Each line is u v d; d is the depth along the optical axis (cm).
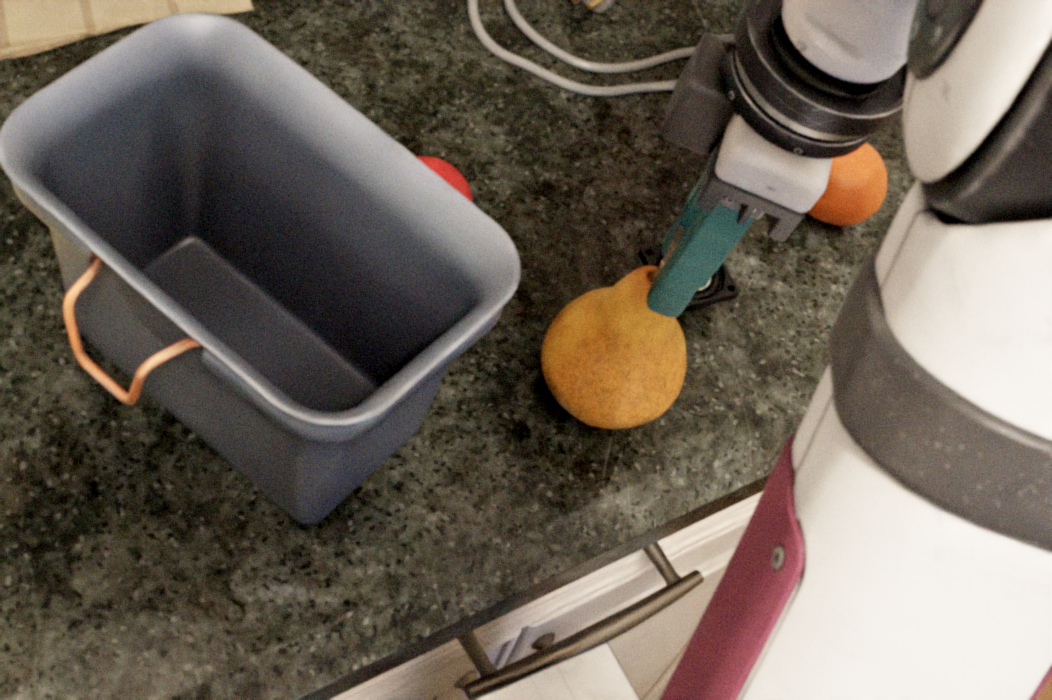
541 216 76.7
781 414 76.3
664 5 87.7
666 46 86.1
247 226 64.9
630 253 77.6
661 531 73.2
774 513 22.2
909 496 19.2
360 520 65.2
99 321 61.1
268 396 50.9
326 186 59.9
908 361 18.6
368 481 66.2
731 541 100.1
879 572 19.8
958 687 20.7
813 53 46.9
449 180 67.4
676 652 125.4
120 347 61.7
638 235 78.4
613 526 70.6
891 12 44.5
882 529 19.6
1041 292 17.3
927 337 18.5
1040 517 18.8
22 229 65.4
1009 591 19.7
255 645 60.8
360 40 78.0
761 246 81.1
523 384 71.5
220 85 59.4
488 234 58.0
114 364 64.1
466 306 59.6
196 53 58.2
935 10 17.8
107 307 59.4
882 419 19.0
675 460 72.6
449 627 66.1
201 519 62.4
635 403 67.8
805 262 81.8
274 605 61.9
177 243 67.5
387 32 79.0
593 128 80.9
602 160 80.0
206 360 52.4
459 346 56.3
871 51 46.2
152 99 58.2
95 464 61.7
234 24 57.9
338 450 56.8
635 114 82.5
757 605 21.6
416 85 77.9
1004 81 15.8
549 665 77.6
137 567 60.4
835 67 47.0
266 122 59.3
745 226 56.2
